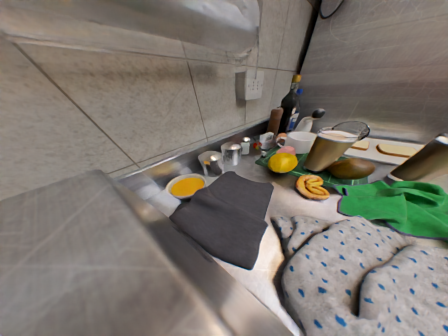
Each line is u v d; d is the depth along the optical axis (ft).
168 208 0.889
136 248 0.185
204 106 0.991
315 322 0.353
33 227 0.220
